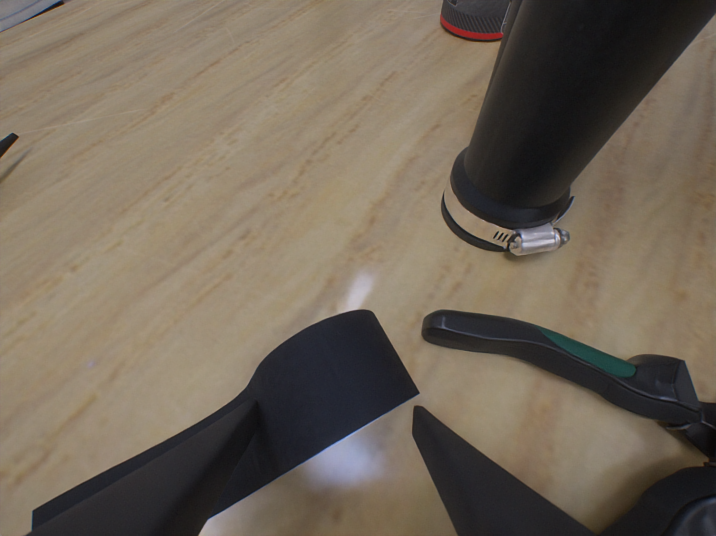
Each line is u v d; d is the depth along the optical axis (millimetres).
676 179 182
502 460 115
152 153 202
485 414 123
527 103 100
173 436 120
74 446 120
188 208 178
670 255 157
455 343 123
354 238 166
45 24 295
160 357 136
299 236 167
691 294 146
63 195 185
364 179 187
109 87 241
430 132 207
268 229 170
